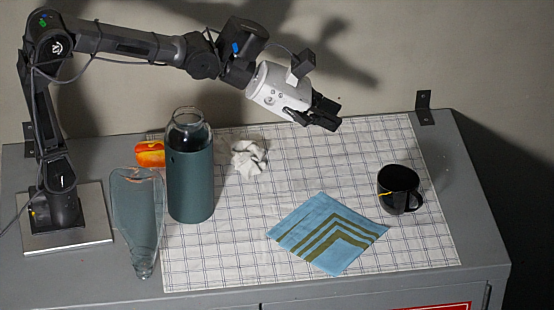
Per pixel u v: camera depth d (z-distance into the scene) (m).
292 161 2.447
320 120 2.257
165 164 2.254
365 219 2.323
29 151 2.457
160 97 2.463
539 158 2.722
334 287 2.214
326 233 2.289
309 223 2.310
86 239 2.263
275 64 2.265
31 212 2.272
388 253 2.260
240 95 2.488
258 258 2.246
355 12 2.394
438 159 2.459
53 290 2.181
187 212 2.287
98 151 2.464
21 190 2.375
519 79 2.564
